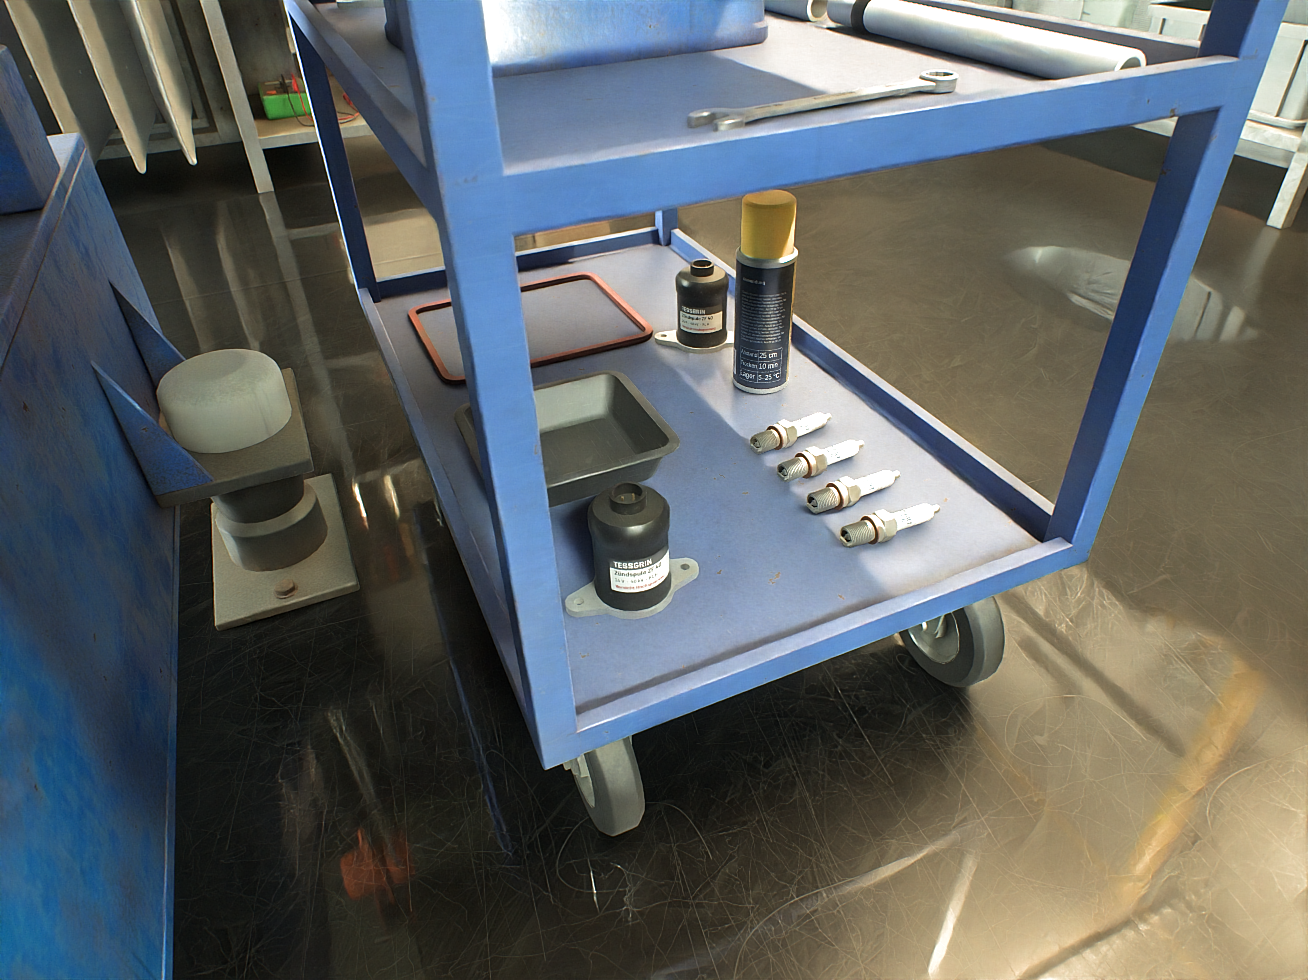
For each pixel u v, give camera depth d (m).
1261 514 0.952
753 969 0.582
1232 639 0.806
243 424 0.807
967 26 0.552
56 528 0.511
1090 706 0.749
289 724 0.760
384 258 1.649
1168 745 0.714
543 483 0.403
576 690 0.566
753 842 0.656
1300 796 0.673
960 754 0.714
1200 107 0.446
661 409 0.848
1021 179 1.914
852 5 0.646
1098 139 2.147
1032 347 1.280
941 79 0.484
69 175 0.792
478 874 0.642
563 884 0.634
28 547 0.463
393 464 1.083
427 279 1.099
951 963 0.581
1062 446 1.070
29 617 0.440
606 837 0.663
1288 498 0.973
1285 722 0.729
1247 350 1.253
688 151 0.343
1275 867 0.628
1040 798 0.679
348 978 0.585
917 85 0.483
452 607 0.873
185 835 0.676
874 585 0.637
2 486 0.452
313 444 1.126
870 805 0.678
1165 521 0.947
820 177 0.375
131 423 0.720
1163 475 1.015
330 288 1.540
